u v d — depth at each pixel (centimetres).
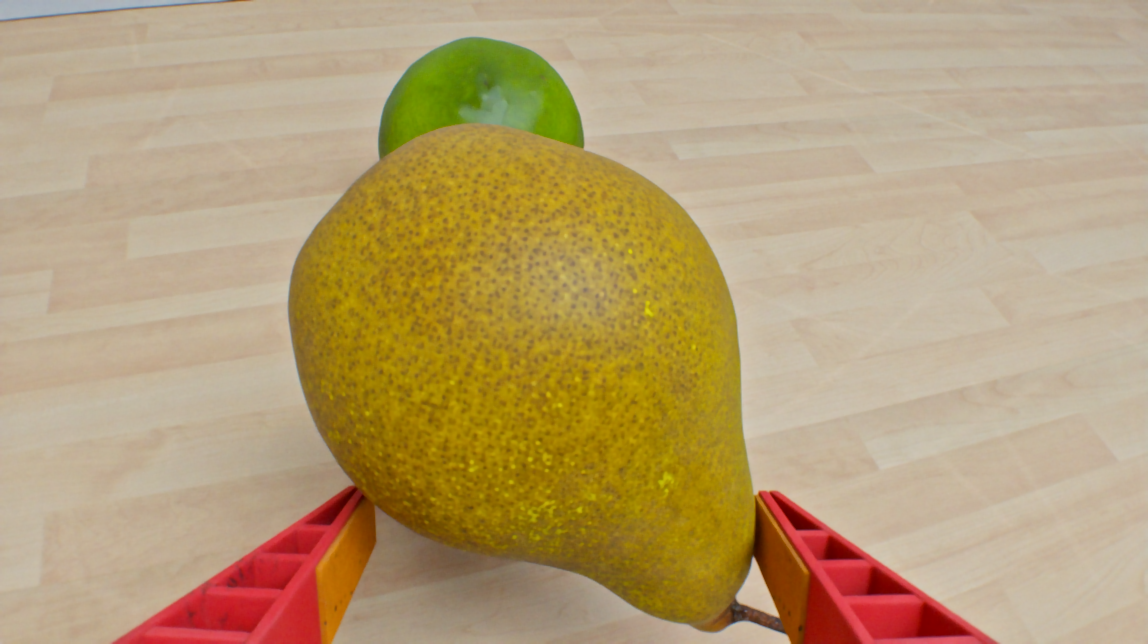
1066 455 26.2
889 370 27.9
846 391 27.0
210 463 22.0
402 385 11.3
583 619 20.4
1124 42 53.1
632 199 12.5
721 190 33.9
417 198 12.0
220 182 30.2
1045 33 51.6
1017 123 41.9
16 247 26.6
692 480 12.7
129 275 26.4
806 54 43.8
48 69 34.1
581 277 11.3
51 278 25.8
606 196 12.2
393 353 11.3
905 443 25.7
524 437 11.3
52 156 30.1
